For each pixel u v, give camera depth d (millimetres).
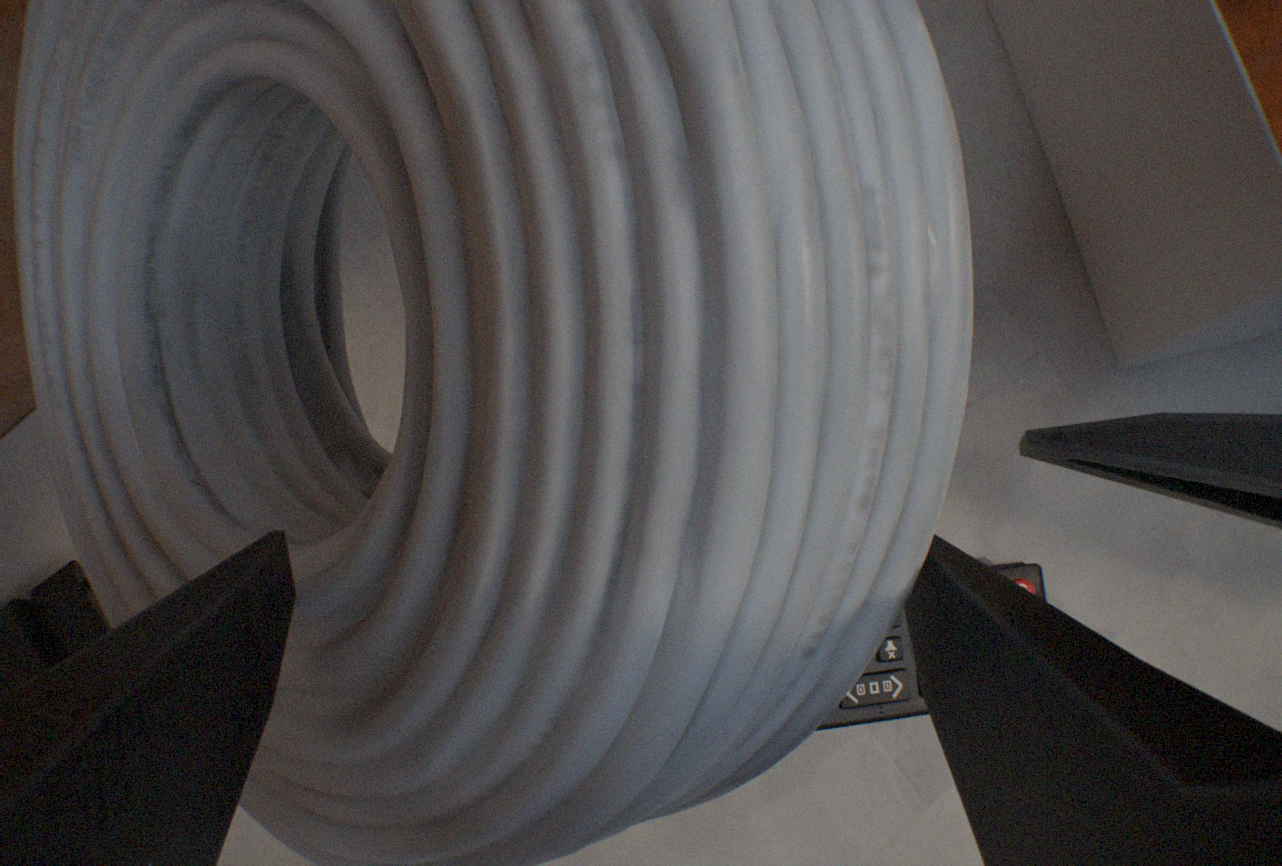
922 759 352
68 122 151
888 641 336
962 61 410
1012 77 411
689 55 79
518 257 90
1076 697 86
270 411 169
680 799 128
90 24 139
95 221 150
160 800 92
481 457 101
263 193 163
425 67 96
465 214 97
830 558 100
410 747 115
